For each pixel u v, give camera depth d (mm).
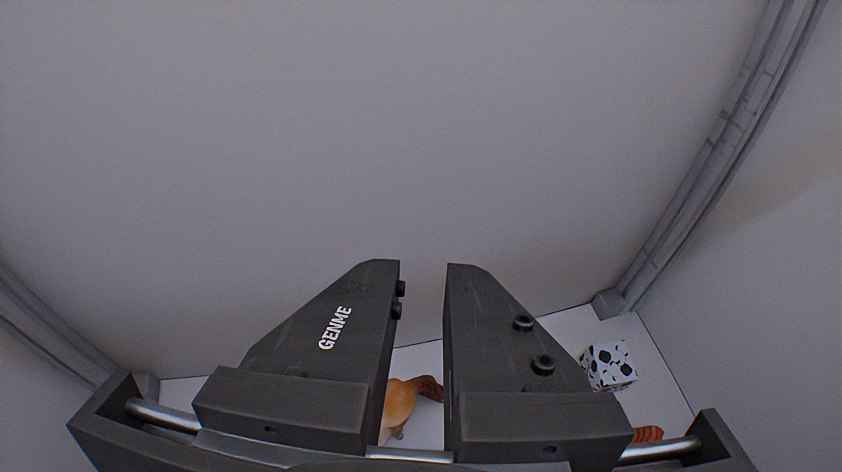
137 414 67
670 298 485
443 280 420
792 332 286
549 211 375
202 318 370
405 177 298
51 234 236
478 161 304
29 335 262
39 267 255
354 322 101
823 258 247
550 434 60
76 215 234
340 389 69
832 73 206
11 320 240
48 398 288
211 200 266
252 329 407
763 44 246
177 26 170
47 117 173
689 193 392
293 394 66
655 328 521
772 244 309
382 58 221
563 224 398
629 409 452
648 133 323
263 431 61
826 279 245
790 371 285
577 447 60
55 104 170
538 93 266
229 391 65
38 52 144
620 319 556
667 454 65
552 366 83
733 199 357
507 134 289
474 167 308
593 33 235
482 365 87
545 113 282
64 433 296
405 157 284
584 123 297
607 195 379
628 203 400
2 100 150
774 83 251
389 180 297
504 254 412
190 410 431
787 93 259
